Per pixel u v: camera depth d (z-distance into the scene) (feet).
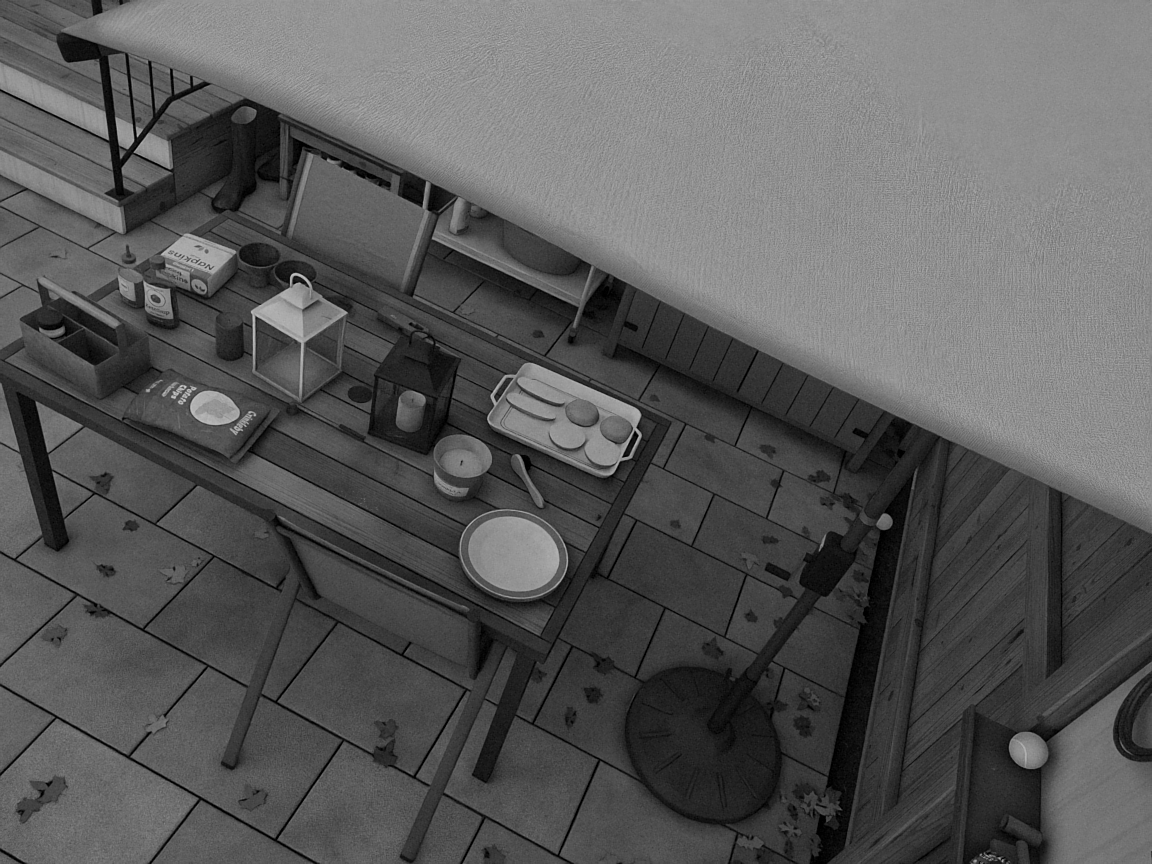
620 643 9.639
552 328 13.079
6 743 7.481
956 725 7.548
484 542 7.032
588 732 8.836
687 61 2.615
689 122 2.551
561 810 8.237
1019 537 8.129
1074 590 6.673
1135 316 2.632
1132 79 2.923
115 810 7.336
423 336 8.488
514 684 7.061
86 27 2.418
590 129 2.486
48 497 8.272
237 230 9.008
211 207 13.071
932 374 2.455
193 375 7.546
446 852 7.741
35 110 12.641
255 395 7.562
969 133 2.726
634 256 2.387
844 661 10.213
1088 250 2.683
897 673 9.172
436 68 2.468
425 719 8.518
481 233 13.129
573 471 7.861
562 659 9.330
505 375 8.329
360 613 7.377
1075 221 2.707
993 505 9.163
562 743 8.690
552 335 12.969
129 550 8.970
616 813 8.346
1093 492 2.395
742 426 12.629
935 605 9.431
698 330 12.012
